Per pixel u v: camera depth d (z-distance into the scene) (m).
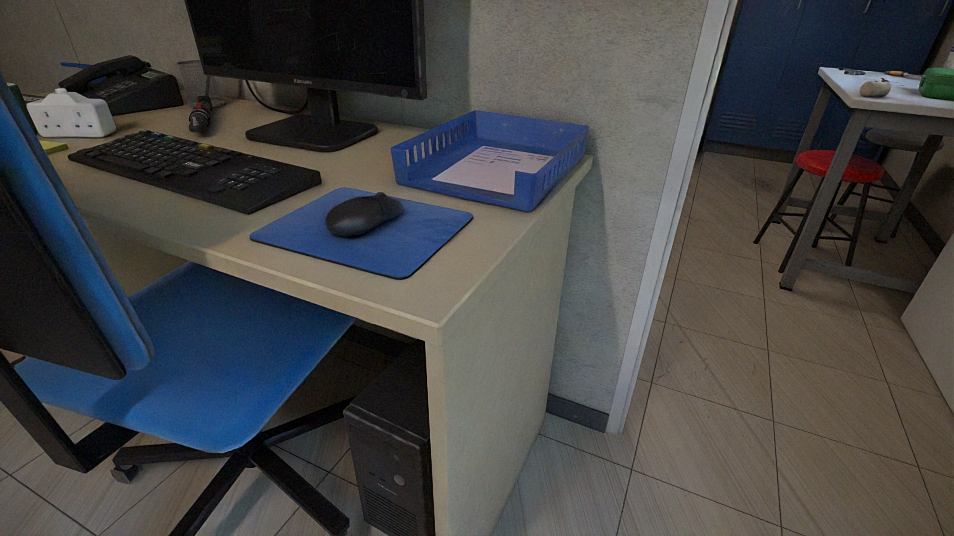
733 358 1.530
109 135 0.930
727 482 1.143
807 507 1.093
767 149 3.312
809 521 1.064
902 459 1.215
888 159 3.018
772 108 3.140
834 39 2.844
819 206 1.702
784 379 1.453
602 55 0.831
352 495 1.086
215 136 0.946
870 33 2.764
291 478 0.990
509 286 0.687
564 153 0.750
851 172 1.764
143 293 0.951
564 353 1.191
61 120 0.888
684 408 1.341
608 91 0.855
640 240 0.963
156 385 0.738
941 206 2.251
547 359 1.105
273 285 0.531
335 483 1.110
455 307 0.475
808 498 1.113
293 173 0.726
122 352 0.526
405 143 0.752
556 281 0.981
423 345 0.996
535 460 1.180
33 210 0.422
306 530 1.014
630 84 0.834
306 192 0.714
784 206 2.381
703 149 3.453
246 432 0.690
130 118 1.042
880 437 1.273
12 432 1.205
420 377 0.915
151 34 1.277
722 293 1.856
